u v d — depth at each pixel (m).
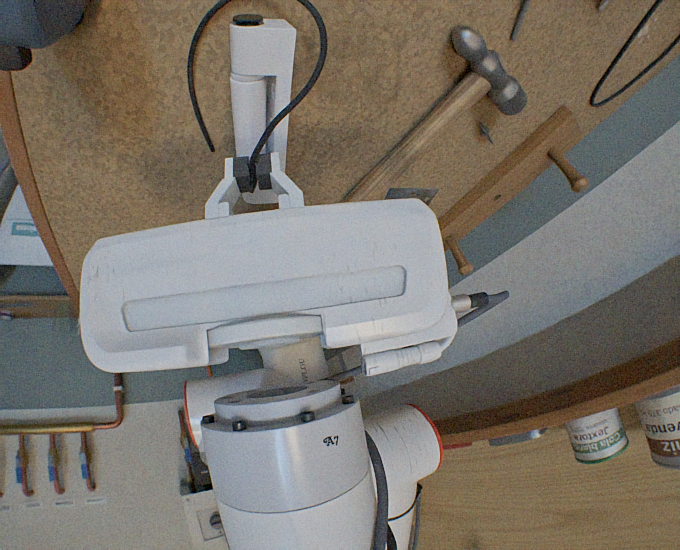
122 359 0.100
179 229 0.128
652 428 0.163
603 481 0.235
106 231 0.229
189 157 0.198
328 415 0.103
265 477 0.086
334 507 0.088
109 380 0.763
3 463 0.428
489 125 0.248
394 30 0.148
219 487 0.092
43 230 0.191
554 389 0.323
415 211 0.146
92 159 0.161
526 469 0.333
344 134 0.225
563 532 0.258
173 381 0.889
